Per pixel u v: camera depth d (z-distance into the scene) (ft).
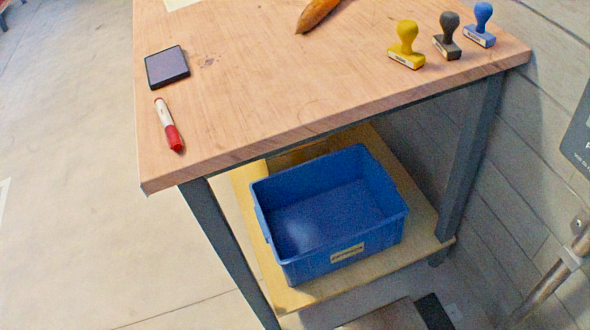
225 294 4.216
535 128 2.171
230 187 5.289
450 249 3.966
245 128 1.809
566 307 2.278
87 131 6.769
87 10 11.679
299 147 4.042
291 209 4.135
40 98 8.070
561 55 1.759
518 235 2.685
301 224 3.986
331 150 4.657
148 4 3.191
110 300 4.332
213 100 2.003
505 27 2.109
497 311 3.298
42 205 5.631
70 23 11.176
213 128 1.847
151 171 1.713
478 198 3.120
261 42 2.343
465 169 2.759
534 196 2.376
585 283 2.043
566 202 2.071
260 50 2.277
